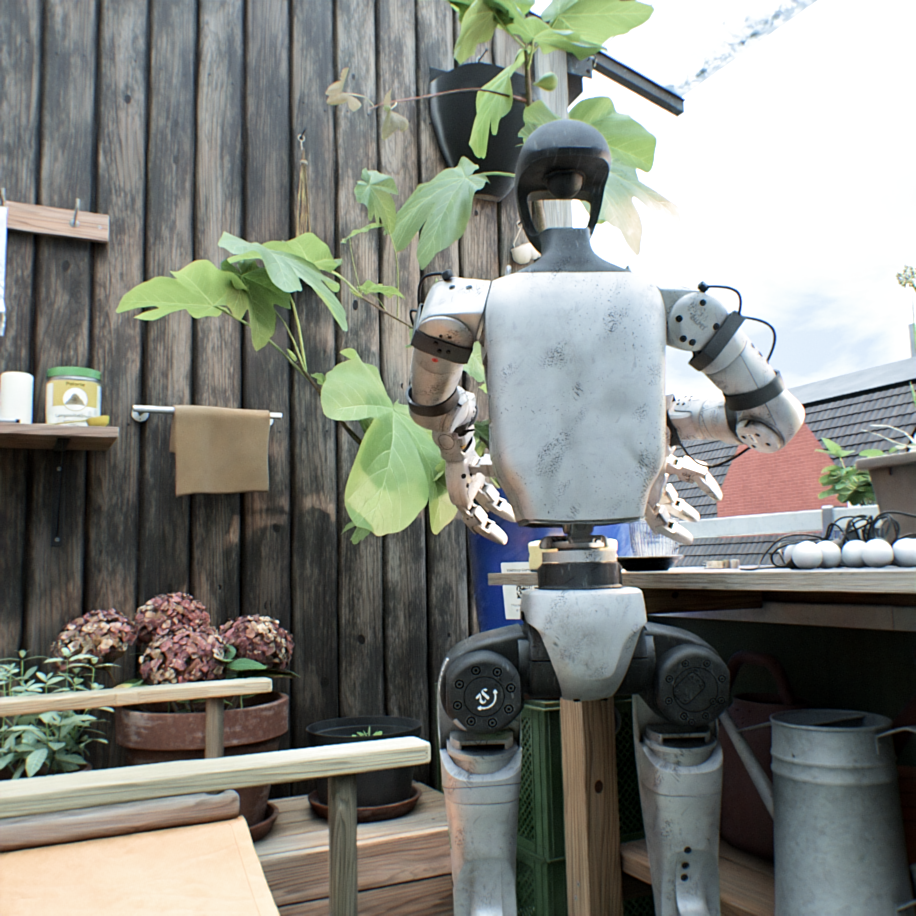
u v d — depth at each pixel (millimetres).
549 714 1619
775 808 1089
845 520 1710
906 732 1129
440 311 1038
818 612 1437
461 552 2149
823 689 1454
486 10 1717
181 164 1963
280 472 1978
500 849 998
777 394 1096
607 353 1000
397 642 2050
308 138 2102
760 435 1121
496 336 1009
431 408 1175
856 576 877
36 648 1727
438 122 2223
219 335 1953
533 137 1053
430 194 1882
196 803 1258
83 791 695
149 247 1917
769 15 2293
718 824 1019
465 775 1005
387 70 2218
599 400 996
